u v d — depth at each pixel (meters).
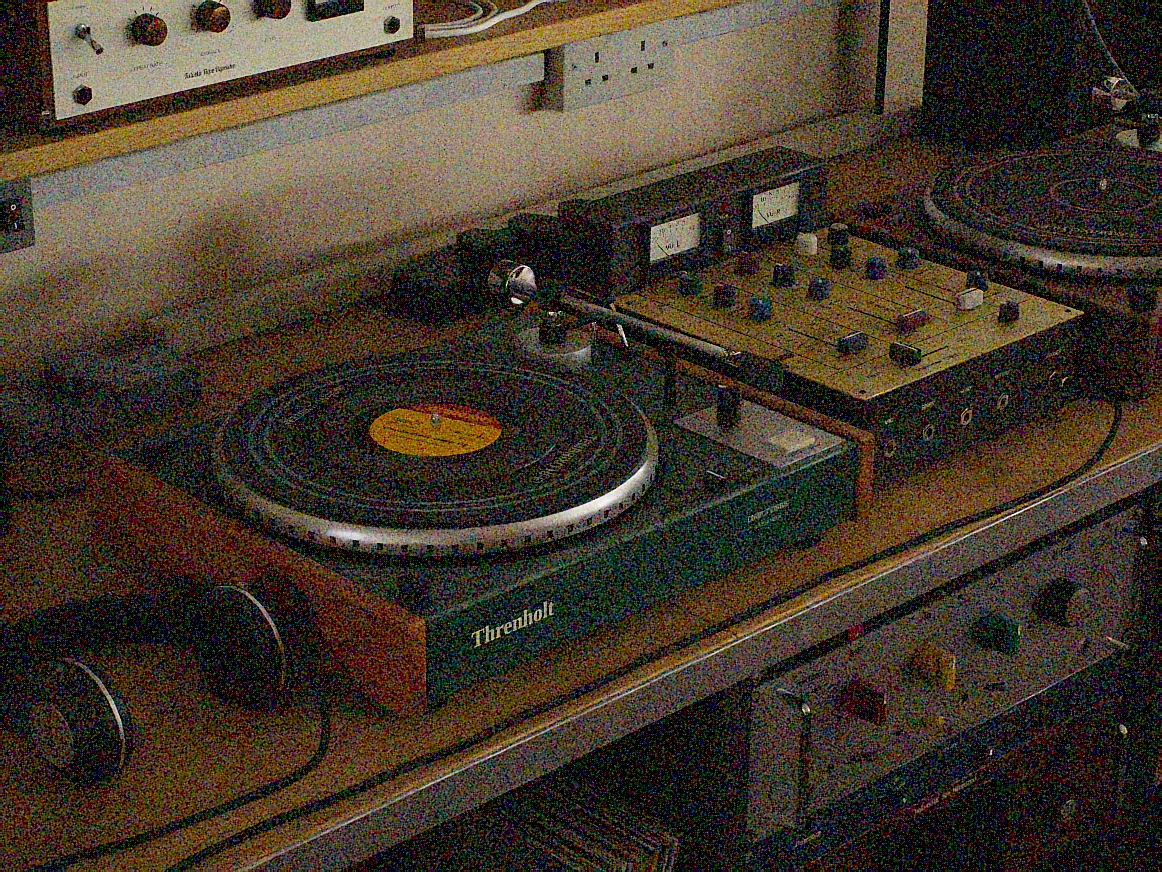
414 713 1.690
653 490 1.852
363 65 2.064
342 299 2.392
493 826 1.981
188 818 1.606
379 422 1.891
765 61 2.773
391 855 2.258
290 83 2.018
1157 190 2.381
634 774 1.993
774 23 2.765
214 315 2.297
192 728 1.714
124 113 1.945
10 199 1.879
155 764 1.673
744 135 2.785
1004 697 2.181
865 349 2.075
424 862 2.031
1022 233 2.273
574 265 2.188
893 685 2.065
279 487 1.795
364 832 1.630
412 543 1.744
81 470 2.074
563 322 2.070
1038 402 2.151
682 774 1.952
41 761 1.675
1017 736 2.205
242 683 1.727
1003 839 2.232
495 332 2.123
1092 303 2.187
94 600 1.799
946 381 2.055
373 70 2.061
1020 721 2.209
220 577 1.808
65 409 2.104
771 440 1.921
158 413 2.169
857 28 2.859
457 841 2.007
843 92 2.875
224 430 1.881
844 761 2.050
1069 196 2.364
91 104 1.891
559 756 1.736
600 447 1.859
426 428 1.882
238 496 1.803
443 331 2.347
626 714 1.771
